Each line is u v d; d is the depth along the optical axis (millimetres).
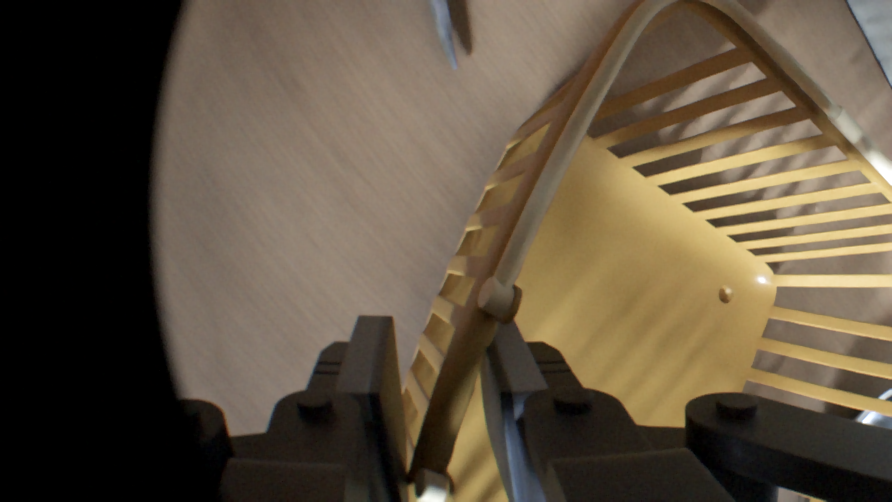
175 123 74
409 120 133
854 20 283
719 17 115
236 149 91
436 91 139
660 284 196
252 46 92
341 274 117
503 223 86
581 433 57
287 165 104
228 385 85
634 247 188
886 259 303
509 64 156
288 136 104
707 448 64
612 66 92
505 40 154
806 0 256
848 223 279
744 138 229
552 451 52
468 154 147
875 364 193
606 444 56
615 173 177
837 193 165
